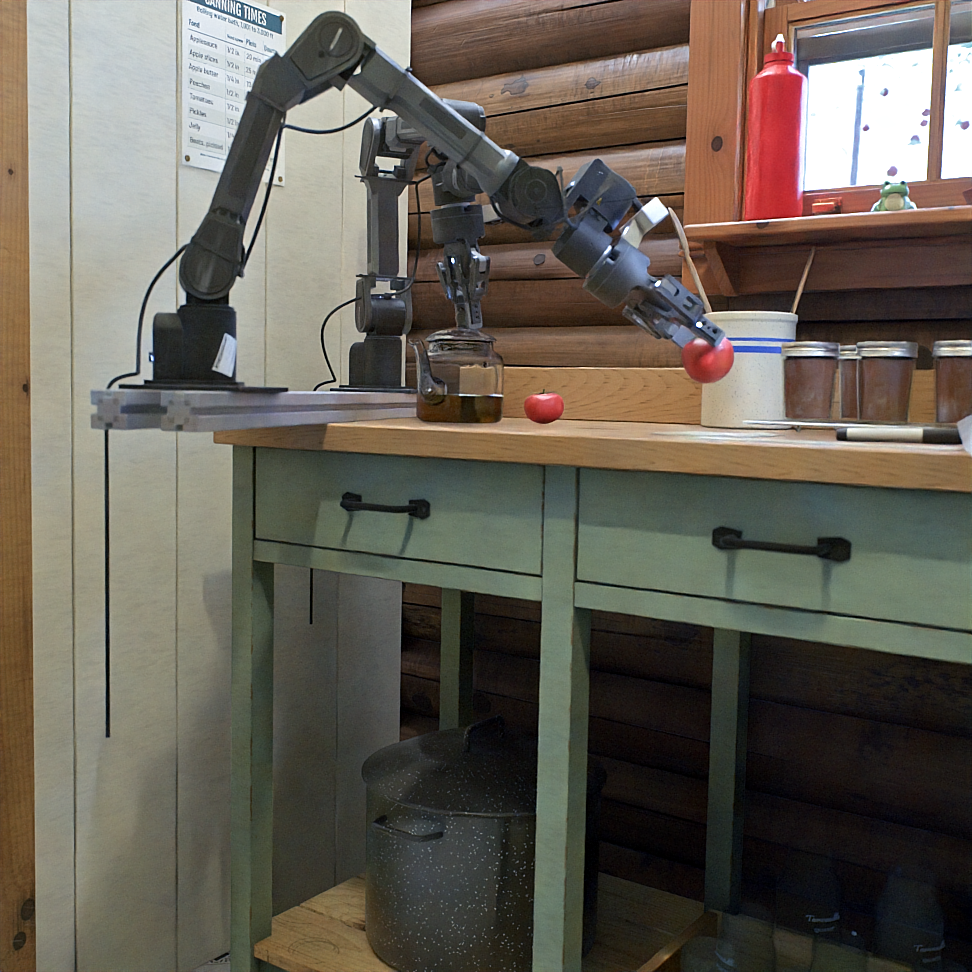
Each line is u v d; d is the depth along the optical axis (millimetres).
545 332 2044
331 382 1944
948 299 1645
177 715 1800
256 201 1866
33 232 1542
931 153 1672
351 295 2066
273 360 1919
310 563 1570
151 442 1724
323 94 1976
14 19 1484
